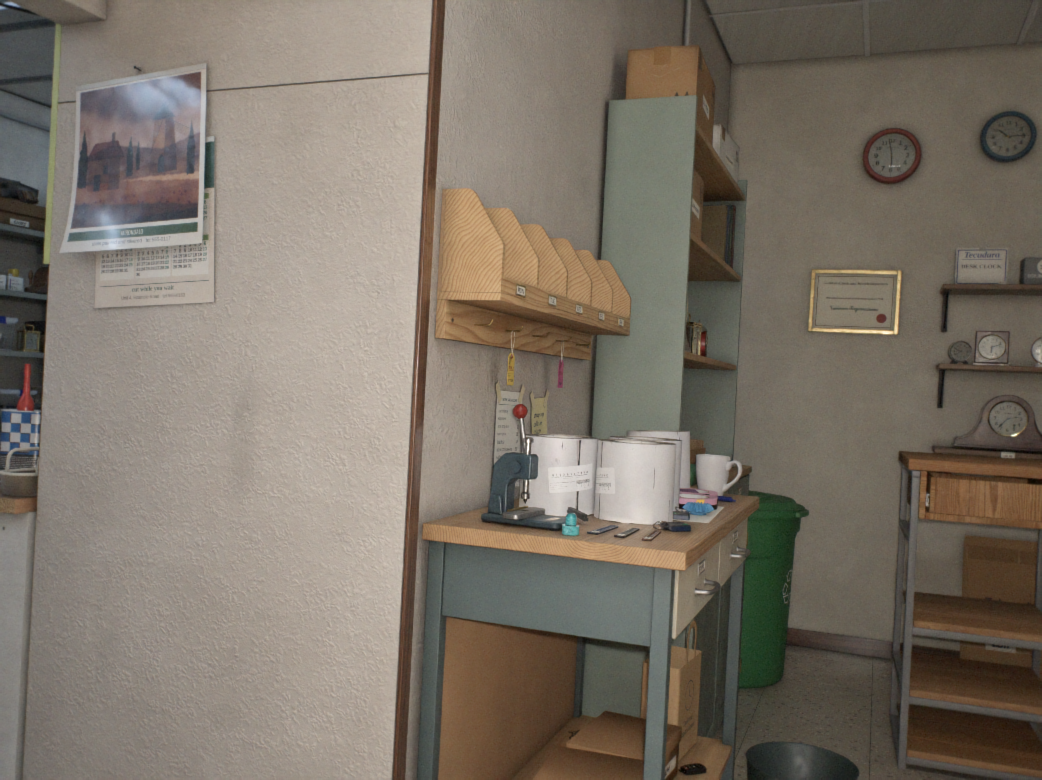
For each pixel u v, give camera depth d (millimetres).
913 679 3074
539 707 2247
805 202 4422
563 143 2304
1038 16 3810
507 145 1971
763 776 2130
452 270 1683
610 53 2643
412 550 1633
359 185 1667
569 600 1588
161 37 1834
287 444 1711
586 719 2496
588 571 1577
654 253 2559
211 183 1779
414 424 1620
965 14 3827
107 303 1863
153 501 1819
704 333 3353
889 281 4278
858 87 4347
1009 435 3928
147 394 1829
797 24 4017
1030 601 3972
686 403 3543
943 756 2931
